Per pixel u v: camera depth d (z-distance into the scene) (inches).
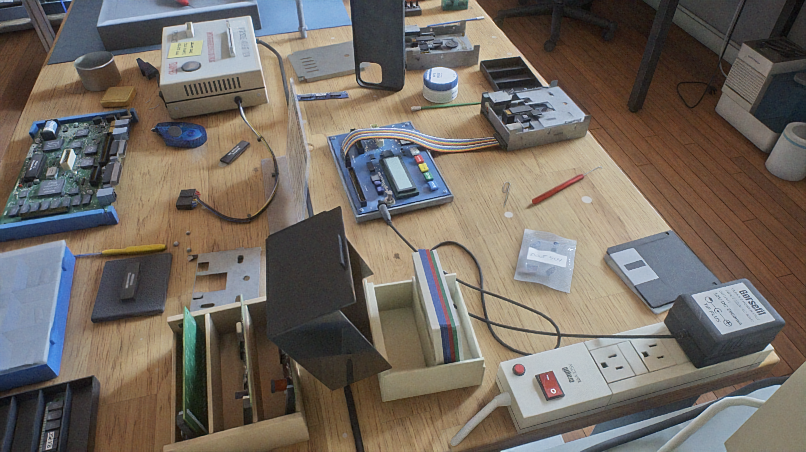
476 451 18.98
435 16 42.70
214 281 23.87
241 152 30.20
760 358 20.03
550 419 18.67
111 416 19.43
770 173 75.33
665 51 100.58
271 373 20.39
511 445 19.47
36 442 18.44
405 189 26.73
